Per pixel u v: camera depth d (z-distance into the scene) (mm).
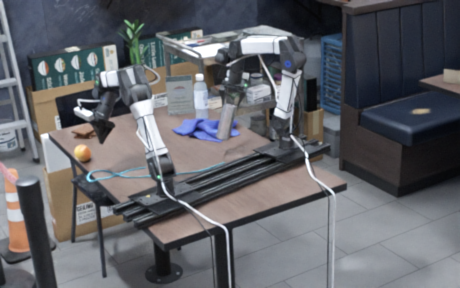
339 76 5170
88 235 3767
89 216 3746
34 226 2100
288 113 2660
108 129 2635
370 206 3962
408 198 4036
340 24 5816
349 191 4147
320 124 4478
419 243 3570
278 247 3582
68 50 4946
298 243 3612
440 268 3350
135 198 2395
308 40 5750
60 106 3320
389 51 4145
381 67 4137
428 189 4134
